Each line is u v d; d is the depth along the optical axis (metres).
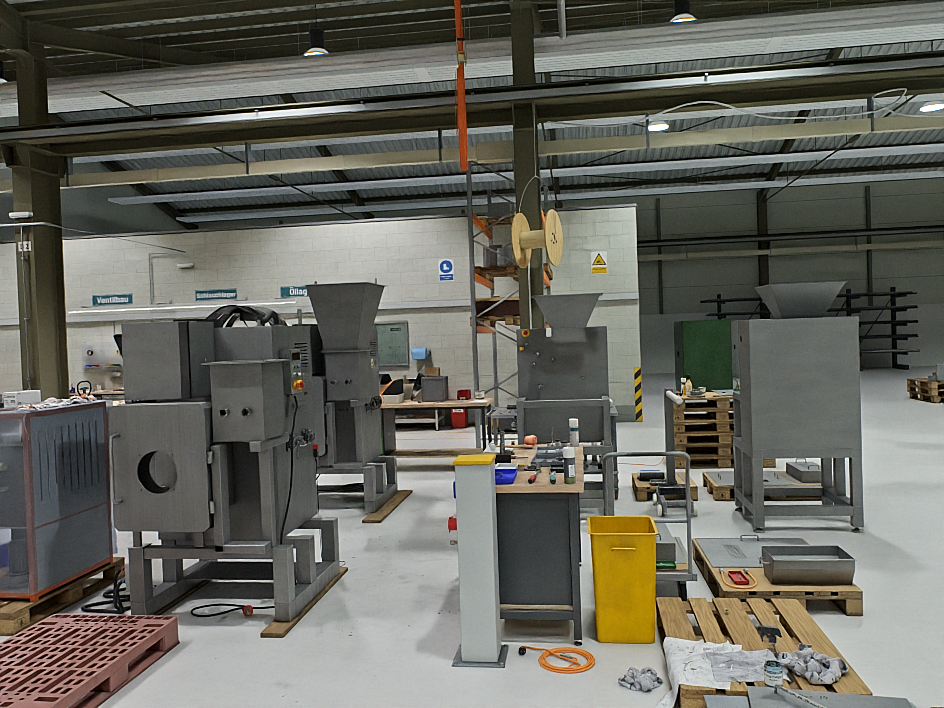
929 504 7.282
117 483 4.741
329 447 7.583
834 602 4.803
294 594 4.829
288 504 5.218
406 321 15.041
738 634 4.023
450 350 14.974
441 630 4.604
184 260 15.696
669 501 7.138
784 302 6.614
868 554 5.795
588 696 3.707
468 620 4.117
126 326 4.857
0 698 3.564
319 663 4.197
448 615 4.847
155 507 4.709
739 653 3.783
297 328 5.559
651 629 4.290
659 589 5.187
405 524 7.240
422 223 14.988
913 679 3.761
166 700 3.825
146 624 4.437
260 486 4.775
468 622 4.118
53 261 12.219
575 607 4.304
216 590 5.503
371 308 7.782
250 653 4.366
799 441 6.437
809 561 4.683
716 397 9.501
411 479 9.513
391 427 10.426
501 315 11.797
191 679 4.054
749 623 4.166
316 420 7.563
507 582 4.400
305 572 5.131
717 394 9.895
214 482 4.683
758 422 6.480
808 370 6.413
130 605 5.250
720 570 4.996
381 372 15.178
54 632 4.359
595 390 7.385
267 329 5.094
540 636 4.459
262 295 15.482
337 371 7.588
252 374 4.669
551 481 4.288
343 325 7.532
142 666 4.185
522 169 10.533
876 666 3.917
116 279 15.916
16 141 11.319
